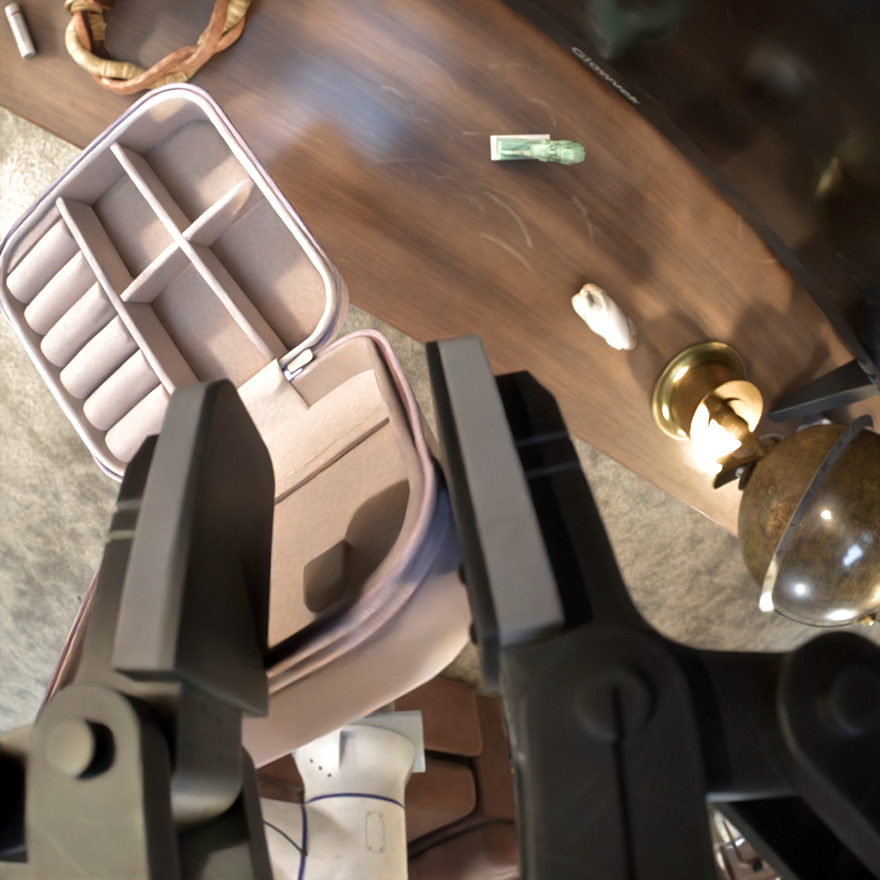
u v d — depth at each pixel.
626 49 0.195
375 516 0.087
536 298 0.382
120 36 0.271
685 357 0.409
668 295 0.386
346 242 0.354
